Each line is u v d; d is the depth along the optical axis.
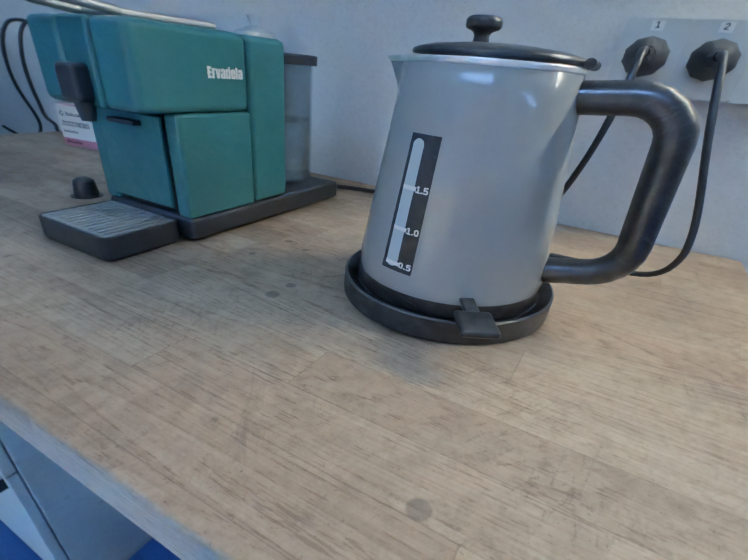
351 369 0.281
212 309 0.335
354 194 0.681
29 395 0.238
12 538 0.938
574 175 0.439
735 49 0.404
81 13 0.371
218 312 0.332
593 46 0.525
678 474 0.224
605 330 0.354
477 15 0.278
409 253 0.306
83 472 0.217
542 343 0.328
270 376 0.269
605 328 0.357
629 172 0.564
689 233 0.399
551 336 0.338
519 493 0.206
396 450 0.224
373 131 0.717
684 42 0.443
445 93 0.260
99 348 0.281
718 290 0.447
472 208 0.279
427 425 0.241
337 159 0.775
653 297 0.419
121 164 0.448
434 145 0.272
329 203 0.625
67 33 0.353
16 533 0.877
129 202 0.478
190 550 0.185
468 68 0.249
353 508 0.192
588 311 0.382
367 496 0.198
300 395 0.255
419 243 0.300
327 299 0.364
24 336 0.286
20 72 1.140
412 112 0.280
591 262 0.316
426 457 0.221
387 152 0.312
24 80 1.147
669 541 0.190
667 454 0.236
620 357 0.319
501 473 0.216
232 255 0.431
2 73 1.184
